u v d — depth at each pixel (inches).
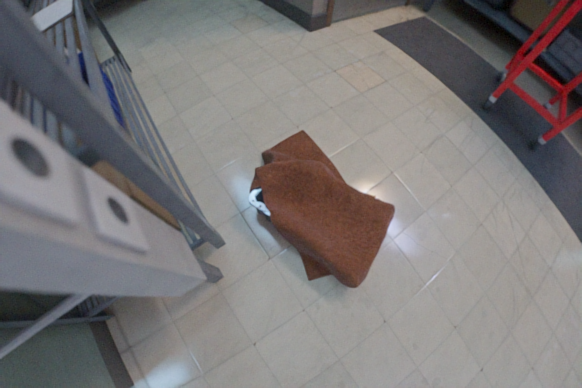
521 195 31.50
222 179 34.45
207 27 49.69
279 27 48.04
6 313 14.81
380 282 28.53
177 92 41.56
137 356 26.40
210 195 33.66
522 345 23.60
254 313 28.05
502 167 33.49
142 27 52.80
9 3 3.48
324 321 27.34
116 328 27.66
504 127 36.43
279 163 28.66
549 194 31.09
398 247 29.92
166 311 28.40
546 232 28.93
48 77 5.49
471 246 29.24
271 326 27.43
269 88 40.52
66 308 11.78
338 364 25.46
